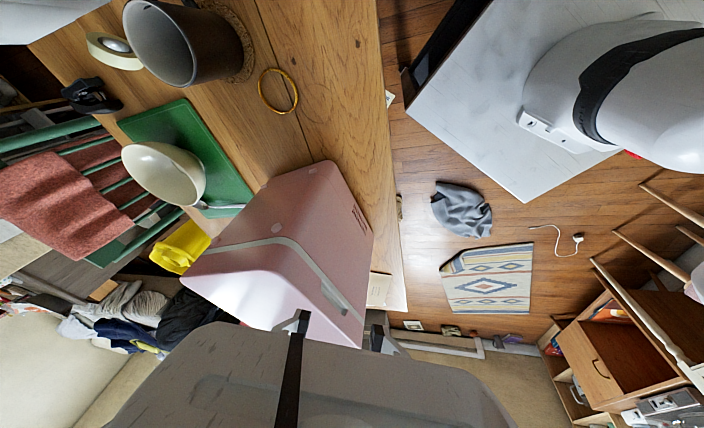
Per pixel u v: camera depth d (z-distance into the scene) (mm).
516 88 348
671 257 1247
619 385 1244
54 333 2545
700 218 823
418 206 1351
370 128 331
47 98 1340
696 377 872
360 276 364
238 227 295
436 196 1269
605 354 1359
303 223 251
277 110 339
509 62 328
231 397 95
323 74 294
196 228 1643
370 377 118
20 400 2300
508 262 1525
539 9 286
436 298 2057
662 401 1024
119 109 380
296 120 346
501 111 373
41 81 1264
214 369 104
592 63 248
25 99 1169
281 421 77
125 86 363
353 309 313
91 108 364
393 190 402
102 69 351
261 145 391
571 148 383
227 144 404
